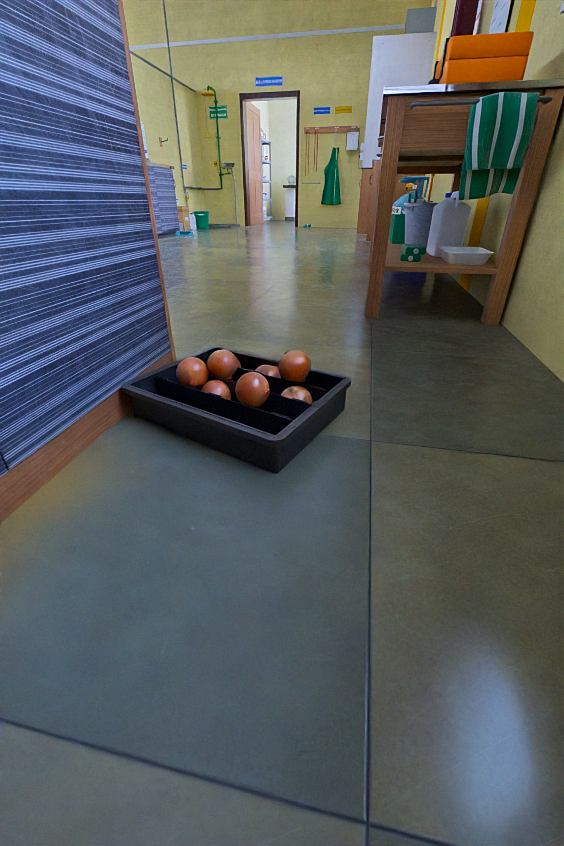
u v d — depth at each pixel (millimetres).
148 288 962
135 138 849
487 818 319
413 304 1915
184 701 395
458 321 1645
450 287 2294
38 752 358
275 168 10013
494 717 382
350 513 634
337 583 518
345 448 800
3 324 580
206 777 342
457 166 2463
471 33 2521
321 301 1970
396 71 5032
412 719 381
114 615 477
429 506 648
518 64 1237
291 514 632
